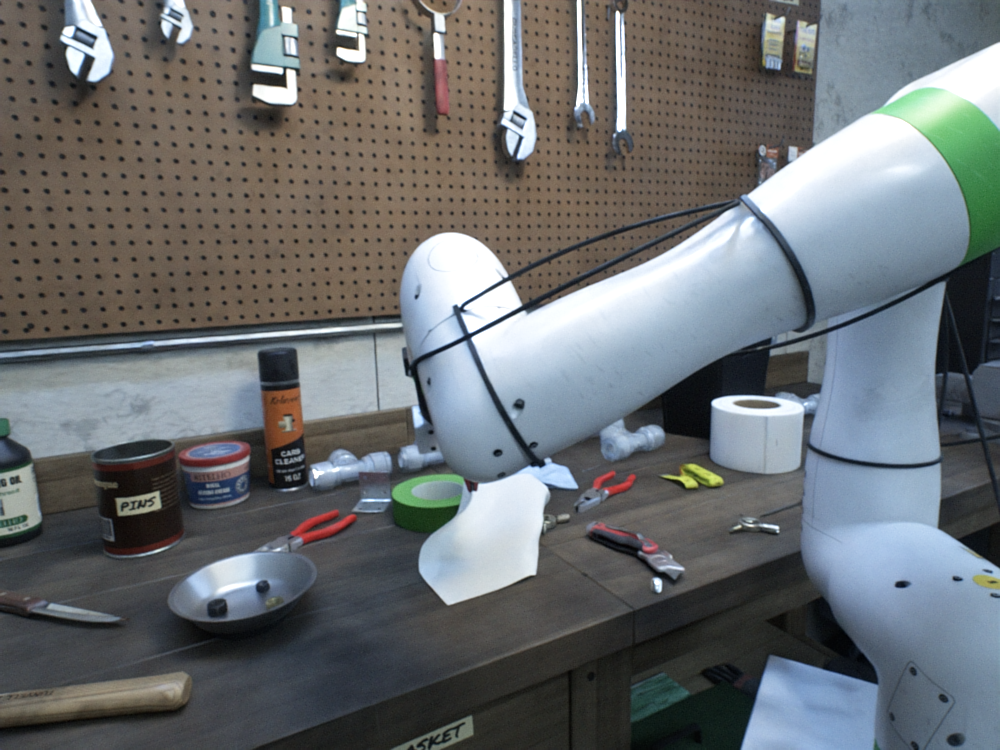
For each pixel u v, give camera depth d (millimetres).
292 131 1085
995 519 1179
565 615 678
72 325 975
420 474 1140
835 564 616
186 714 544
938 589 504
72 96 935
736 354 532
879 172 398
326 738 535
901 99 428
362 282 1180
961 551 547
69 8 882
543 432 447
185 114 1006
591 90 1357
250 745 506
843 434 632
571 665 655
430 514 888
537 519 868
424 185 1210
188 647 641
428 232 1227
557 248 1373
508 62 1206
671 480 1075
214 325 1070
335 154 1124
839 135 433
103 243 979
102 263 982
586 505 955
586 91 1298
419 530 896
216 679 589
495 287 481
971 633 460
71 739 518
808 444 678
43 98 919
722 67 1522
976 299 1567
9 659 628
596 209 1407
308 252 1126
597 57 1352
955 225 395
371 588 745
